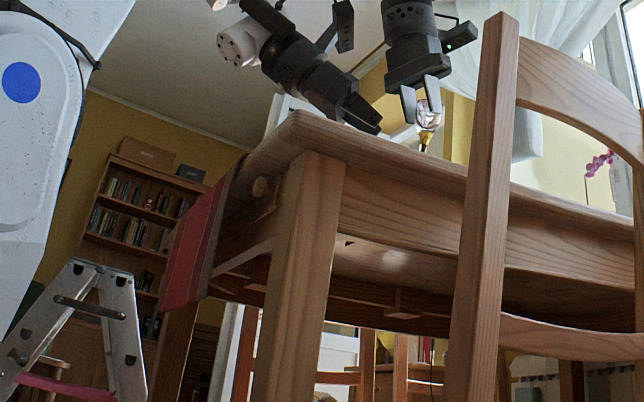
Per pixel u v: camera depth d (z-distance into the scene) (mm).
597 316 1386
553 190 3007
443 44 963
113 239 3337
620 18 2362
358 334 2693
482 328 409
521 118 1801
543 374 1510
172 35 3407
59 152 345
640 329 582
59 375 1652
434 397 1525
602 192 3280
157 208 3724
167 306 700
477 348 398
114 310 1384
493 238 456
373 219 595
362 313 1122
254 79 3778
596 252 786
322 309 496
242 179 670
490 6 2317
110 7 459
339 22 859
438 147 4500
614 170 1953
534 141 1720
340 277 1054
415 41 850
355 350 2621
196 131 4422
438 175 633
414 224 625
